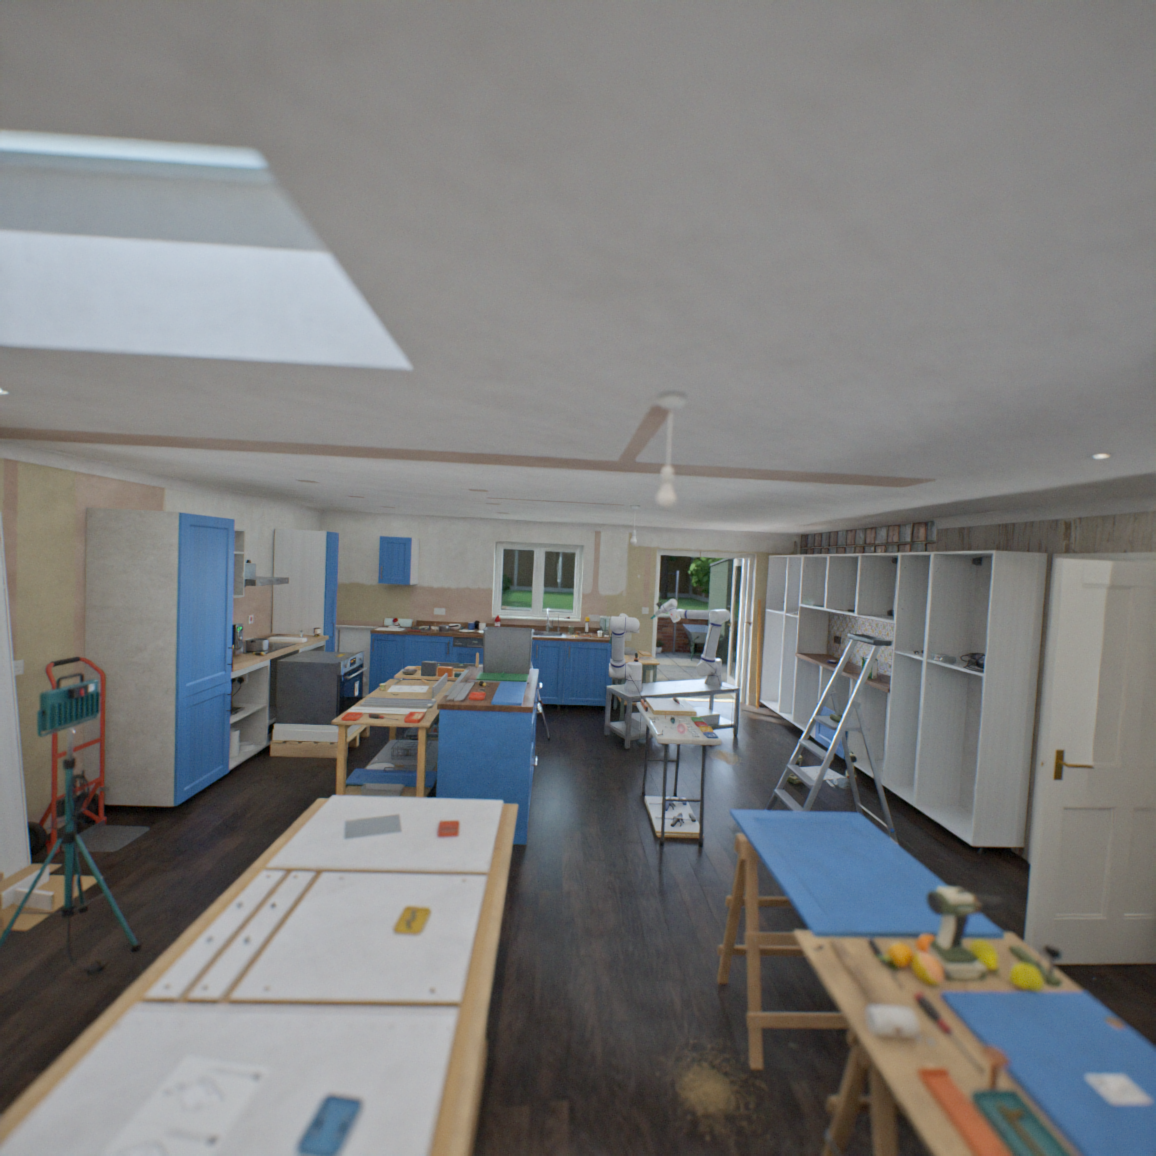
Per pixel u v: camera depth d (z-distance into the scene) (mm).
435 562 7245
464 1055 1268
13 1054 1935
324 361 1496
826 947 1582
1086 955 2653
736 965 2556
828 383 1467
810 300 1024
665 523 6599
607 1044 2102
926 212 760
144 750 3648
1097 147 631
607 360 1378
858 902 1790
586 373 1480
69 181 1447
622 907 2951
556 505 5065
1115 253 830
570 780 4633
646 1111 1849
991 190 710
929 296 987
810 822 2348
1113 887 2647
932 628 4175
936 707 4201
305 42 548
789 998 2371
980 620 4110
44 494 3273
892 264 892
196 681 3833
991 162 662
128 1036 1250
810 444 2176
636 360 1369
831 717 3960
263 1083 1157
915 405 1618
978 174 683
